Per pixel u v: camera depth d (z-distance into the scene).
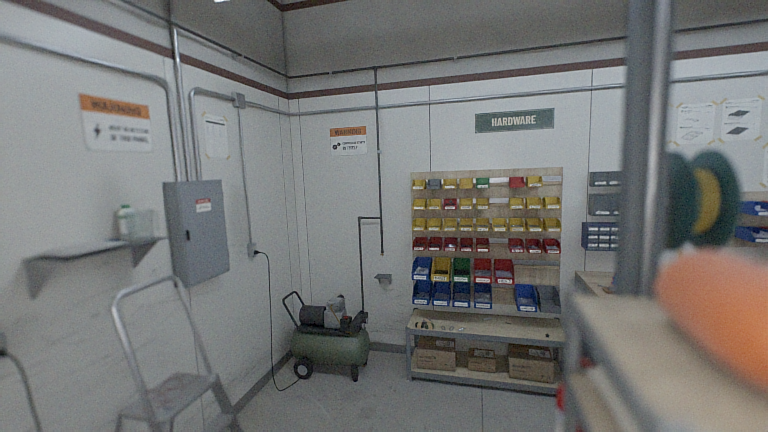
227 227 2.551
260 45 2.955
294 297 3.477
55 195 1.516
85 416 1.631
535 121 2.833
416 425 2.457
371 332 3.472
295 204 3.501
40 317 1.464
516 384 2.737
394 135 3.152
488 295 3.029
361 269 3.334
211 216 2.258
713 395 0.569
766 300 0.545
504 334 2.745
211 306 2.397
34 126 1.446
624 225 1.094
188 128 2.210
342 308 3.071
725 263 0.673
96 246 1.490
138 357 1.883
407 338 2.922
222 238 2.355
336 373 3.123
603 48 2.654
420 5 2.953
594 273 2.804
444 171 3.058
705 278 0.665
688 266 0.732
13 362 1.380
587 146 2.763
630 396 0.611
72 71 1.582
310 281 3.577
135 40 1.871
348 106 3.227
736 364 0.569
